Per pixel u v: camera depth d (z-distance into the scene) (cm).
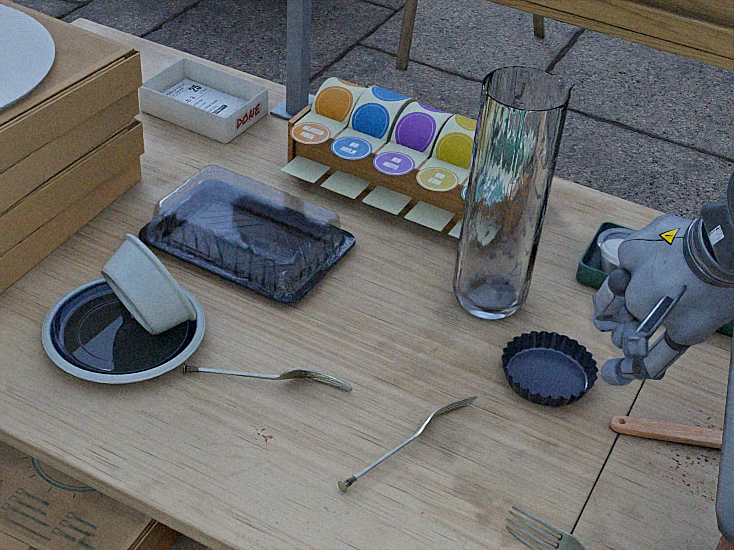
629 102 333.4
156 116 143.5
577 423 105.3
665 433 103.6
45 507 152.5
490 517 95.7
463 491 97.7
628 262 85.6
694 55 110.6
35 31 119.4
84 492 154.9
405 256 123.9
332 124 131.9
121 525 150.9
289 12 136.5
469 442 102.4
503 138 100.8
